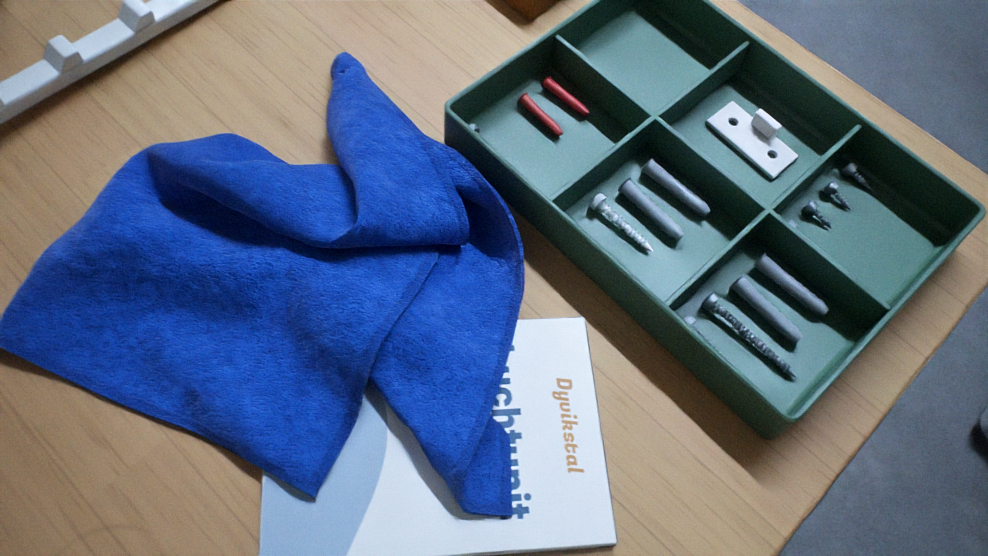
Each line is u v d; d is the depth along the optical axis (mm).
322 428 360
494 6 491
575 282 409
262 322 380
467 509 345
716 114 455
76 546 338
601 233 419
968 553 1261
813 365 393
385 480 354
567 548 347
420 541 343
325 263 379
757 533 358
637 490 363
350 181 404
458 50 473
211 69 455
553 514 352
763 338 398
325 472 351
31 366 371
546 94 458
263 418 356
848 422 384
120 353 374
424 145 413
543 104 455
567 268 412
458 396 361
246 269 378
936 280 423
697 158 420
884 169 439
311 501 348
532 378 379
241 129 438
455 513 349
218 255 381
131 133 433
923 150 461
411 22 481
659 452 372
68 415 362
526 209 414
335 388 364
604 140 446
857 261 421
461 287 399
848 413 386
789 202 432
